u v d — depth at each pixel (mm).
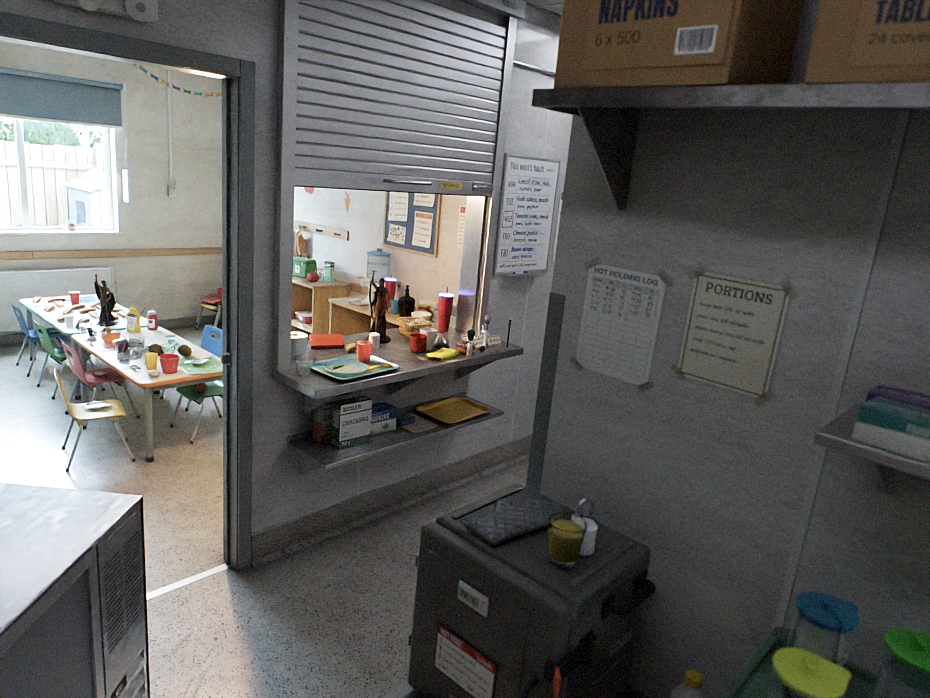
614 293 1665
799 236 1357
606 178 1526
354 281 5531
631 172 1597
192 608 2662
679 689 1515
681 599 1648
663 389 1610
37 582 1478
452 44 3056
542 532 1587
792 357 1396
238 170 2488
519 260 3830
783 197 1369
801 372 1387
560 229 1758
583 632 1398
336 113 2699
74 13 1998
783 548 1458
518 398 4179
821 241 1330
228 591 2785
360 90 2756
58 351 4725
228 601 2723
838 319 1326
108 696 1790
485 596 1444
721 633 1585
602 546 1550
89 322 4772
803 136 1329
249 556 2942
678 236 1535
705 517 1576
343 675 2389
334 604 2765
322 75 2612
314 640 2549
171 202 6374
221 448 4105
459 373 3671
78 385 4629
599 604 1423
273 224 2648
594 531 1491
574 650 1377
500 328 3874
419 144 3060
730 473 1520
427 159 3112
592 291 1710
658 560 1679
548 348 1833
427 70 2985
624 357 1669
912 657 1134
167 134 6198
